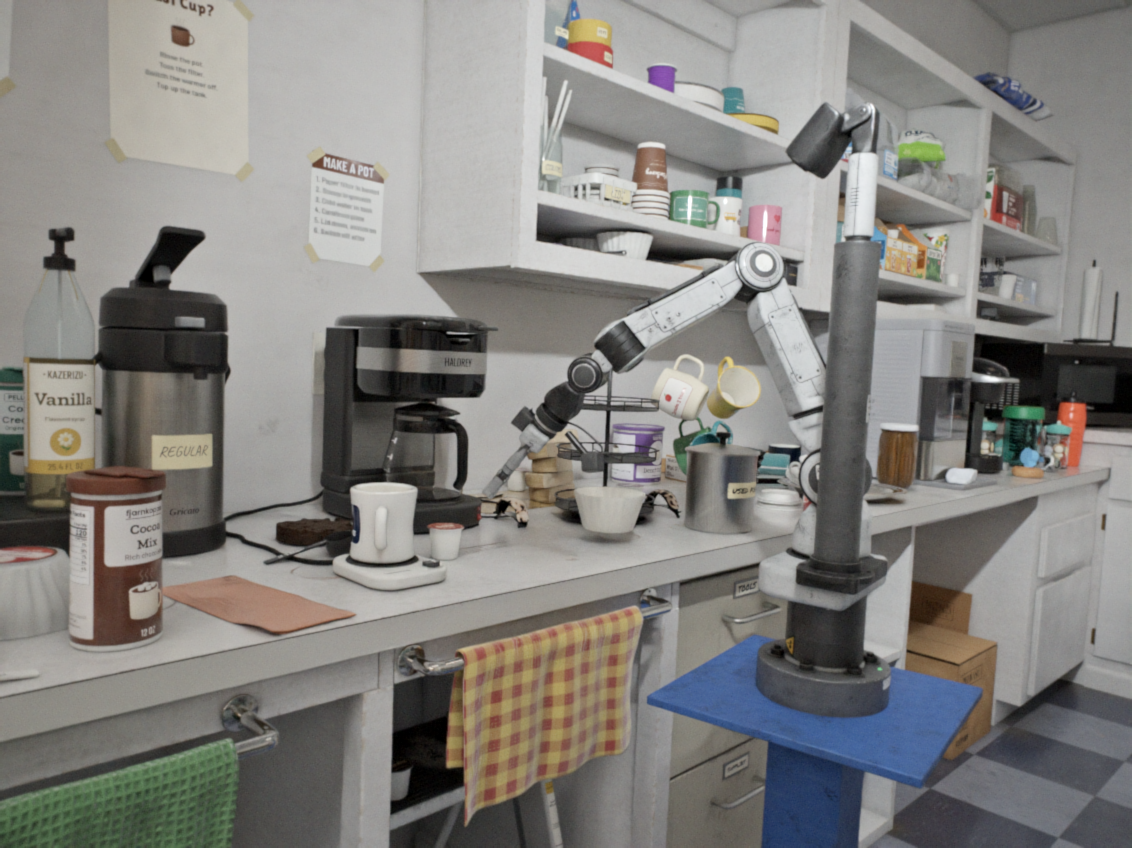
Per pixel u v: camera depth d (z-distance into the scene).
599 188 1.718
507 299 1.888
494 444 1.898
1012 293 3.476
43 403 1.003
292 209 1.524
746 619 1.453
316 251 1.562
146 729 0.787
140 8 1.323
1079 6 3.469
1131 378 3.181
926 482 2.257
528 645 1.042
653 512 1.671
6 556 0.856
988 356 3.404
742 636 1.515
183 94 1.378
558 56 1.553
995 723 2.681
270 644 0.844
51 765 0.734
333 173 1.572
